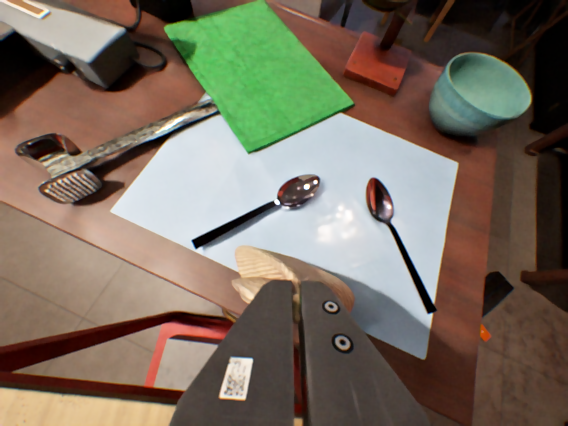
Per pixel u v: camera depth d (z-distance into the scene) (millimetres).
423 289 277
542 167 1528
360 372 77
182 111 330
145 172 306
